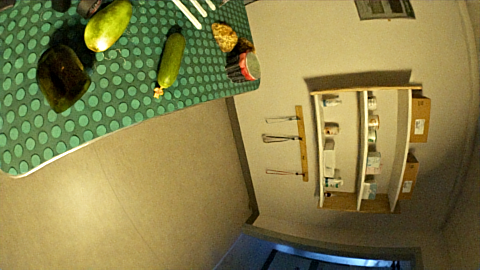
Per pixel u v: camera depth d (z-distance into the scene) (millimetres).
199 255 1346
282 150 1593
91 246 594
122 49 243
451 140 674
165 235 1080
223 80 512
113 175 805
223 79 512
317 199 1573
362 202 1177
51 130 144
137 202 928
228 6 520
